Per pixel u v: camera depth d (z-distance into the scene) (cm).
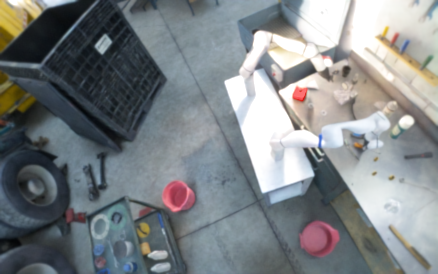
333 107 146.7
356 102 143.6
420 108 122.2
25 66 173.5
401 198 109.4
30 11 449.9
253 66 148.5
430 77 101.5
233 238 208.5
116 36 230.5
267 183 152.8
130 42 247.7
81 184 287.5
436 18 88.2
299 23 199.5
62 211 255.3
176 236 223.0
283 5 207.2
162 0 474.1
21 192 211.8
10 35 293.8
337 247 179.9
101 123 272.1
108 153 298.7
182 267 190.4
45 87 190.9
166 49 371.5
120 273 140.9
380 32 121.9
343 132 136.9
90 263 230.7
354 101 141.8
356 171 123.9
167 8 446.3
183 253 213.1
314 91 156.3
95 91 221.3
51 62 171.7
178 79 327.0
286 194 200.6
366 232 160.7
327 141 95.4
